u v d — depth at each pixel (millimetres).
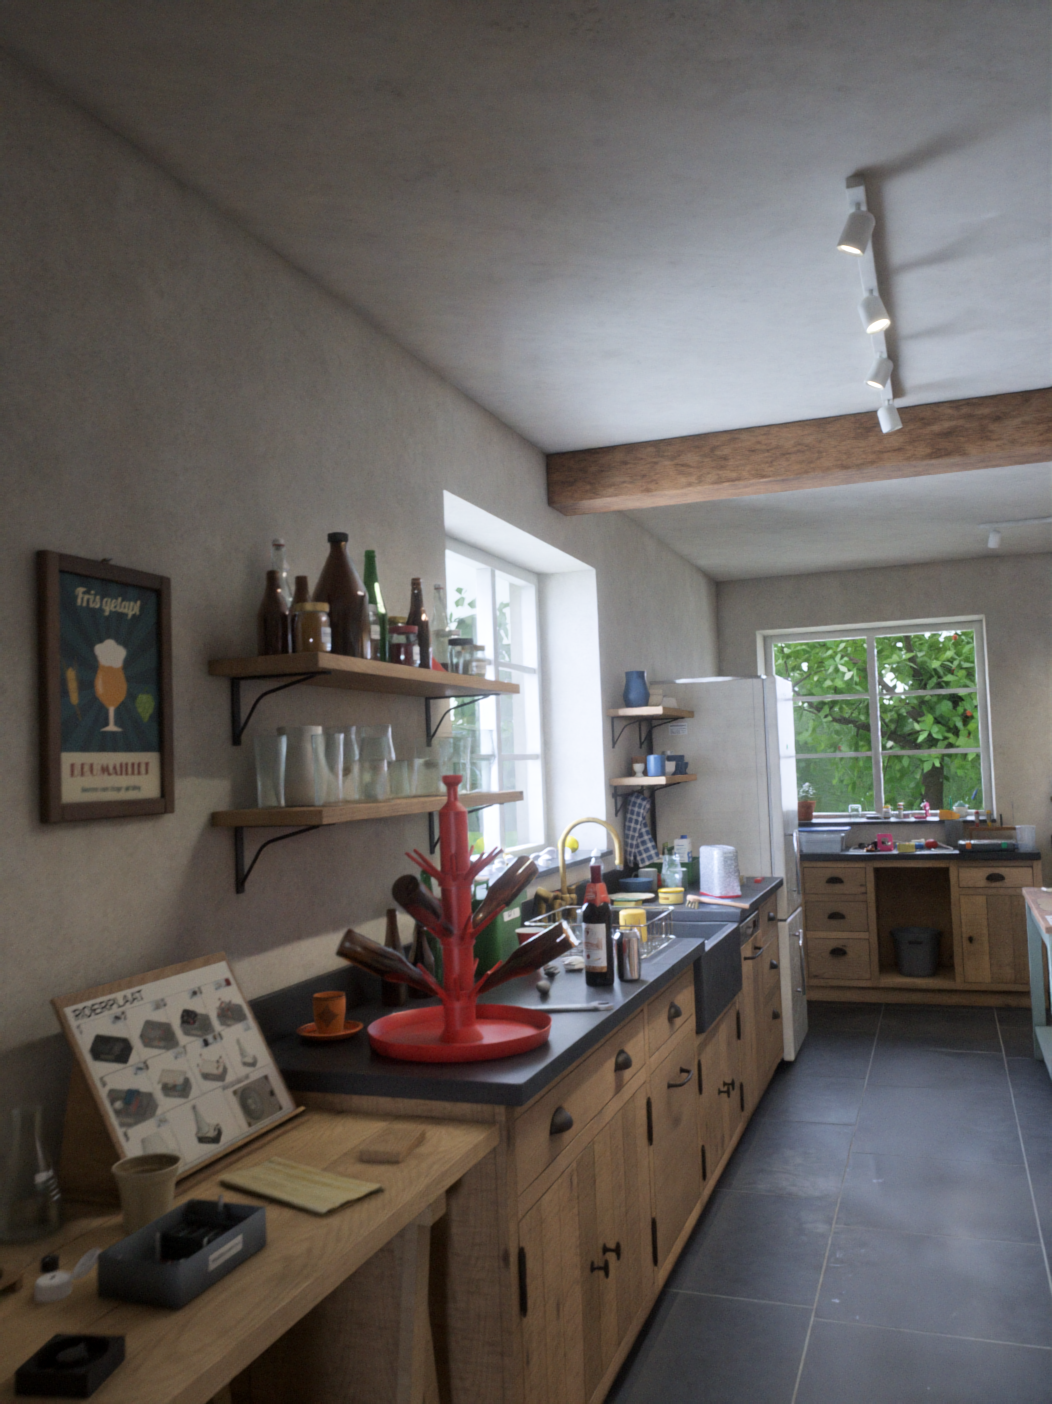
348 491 2871
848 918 6806
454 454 3530
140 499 2111
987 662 7089
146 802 2050
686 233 2587
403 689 2884
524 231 2549
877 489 5166
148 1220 1593
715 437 4155
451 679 2789
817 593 7454
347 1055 2269
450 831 2352
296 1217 1631
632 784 4933
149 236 2176
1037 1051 5397
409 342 3186
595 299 2937
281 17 1799
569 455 4344
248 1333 1298
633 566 5577
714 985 3722
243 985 2338
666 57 1937
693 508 5420
